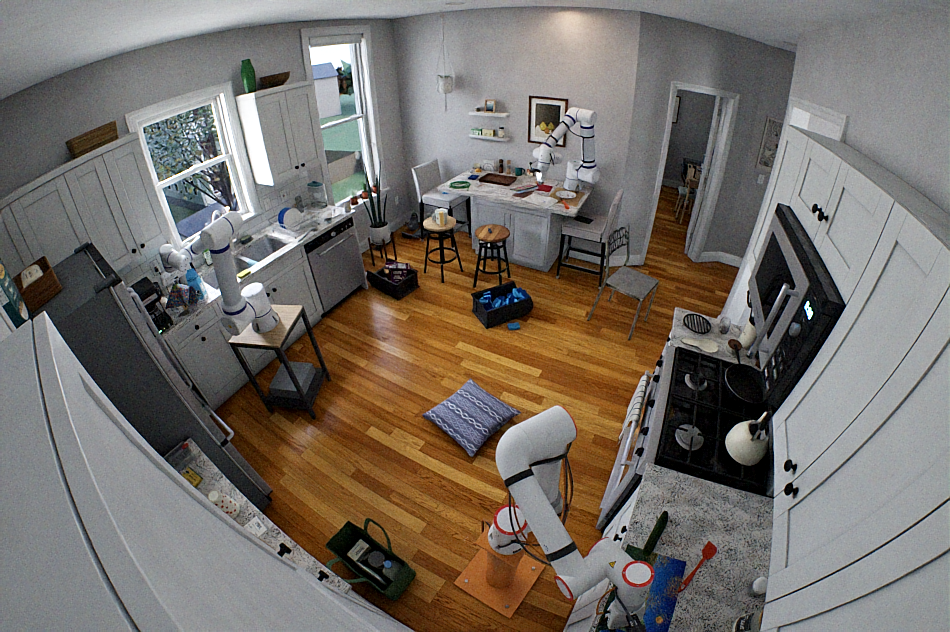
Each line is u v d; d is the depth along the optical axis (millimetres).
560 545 775
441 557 1807
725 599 830
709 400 1561
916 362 361
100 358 986
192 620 87
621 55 2896
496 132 3979
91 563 81
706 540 1025
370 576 1693
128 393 1113
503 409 2544
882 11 622
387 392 2821
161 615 77
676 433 1436
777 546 595
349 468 2276
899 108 690
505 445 933
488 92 3746
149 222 1968
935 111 493
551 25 3025
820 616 331
